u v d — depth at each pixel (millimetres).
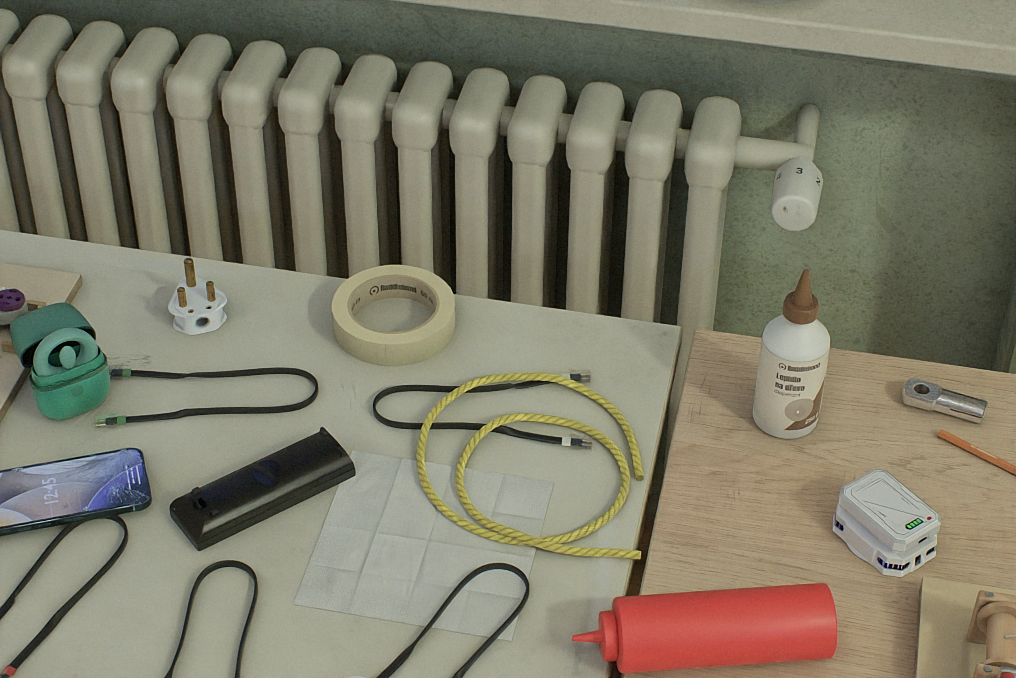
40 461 1557
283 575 1467
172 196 2100
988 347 2122
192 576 1465
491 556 1483
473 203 1963
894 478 1499
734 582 1466
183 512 1494
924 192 2006
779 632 1372
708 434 1589
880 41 1694
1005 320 2069
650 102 1921
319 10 2013
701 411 1609
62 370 1574
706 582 1466
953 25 1698
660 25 1730
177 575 1466
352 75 1955
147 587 1456
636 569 2434
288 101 1929
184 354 1657
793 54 1768
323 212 2065
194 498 1494
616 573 1472
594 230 1956
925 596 1434
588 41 1970
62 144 2083
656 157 1878
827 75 1938
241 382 1631
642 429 1592
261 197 2021
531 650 1414
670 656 1369
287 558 1480
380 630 1427
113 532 1499
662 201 1966
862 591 1461
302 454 1530
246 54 1982
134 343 1667
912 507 1475
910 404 1610
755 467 1560
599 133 1885
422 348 1645
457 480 1535
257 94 1939
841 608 1448
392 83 1973
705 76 1968
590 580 1466
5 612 1433
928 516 1468
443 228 2098
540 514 1517
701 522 1513
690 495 1536
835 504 1530
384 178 2030
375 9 1998
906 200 2017
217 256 2093
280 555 1482
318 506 1522
